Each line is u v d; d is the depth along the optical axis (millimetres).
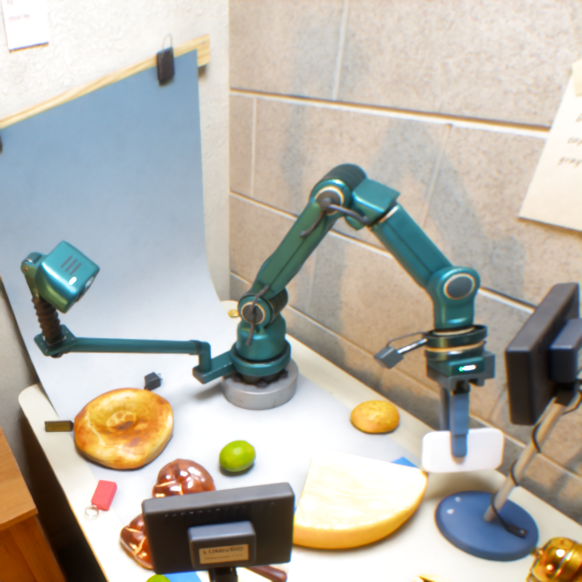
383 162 753
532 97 553
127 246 1112
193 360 1157
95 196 1020
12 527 946
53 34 851
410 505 709
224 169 1104
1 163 925
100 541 882
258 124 964
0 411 1321
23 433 1396
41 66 874
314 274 998
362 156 782
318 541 741
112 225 1070
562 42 512
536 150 570
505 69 565
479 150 625
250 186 1063
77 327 1187
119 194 1033
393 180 750
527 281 636
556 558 551
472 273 619
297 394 996
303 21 780
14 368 1250
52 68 881
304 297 1050
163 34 904
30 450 1446
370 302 890
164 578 748
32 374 1280
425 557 714
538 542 687
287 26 811
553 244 593
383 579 708
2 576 1049
